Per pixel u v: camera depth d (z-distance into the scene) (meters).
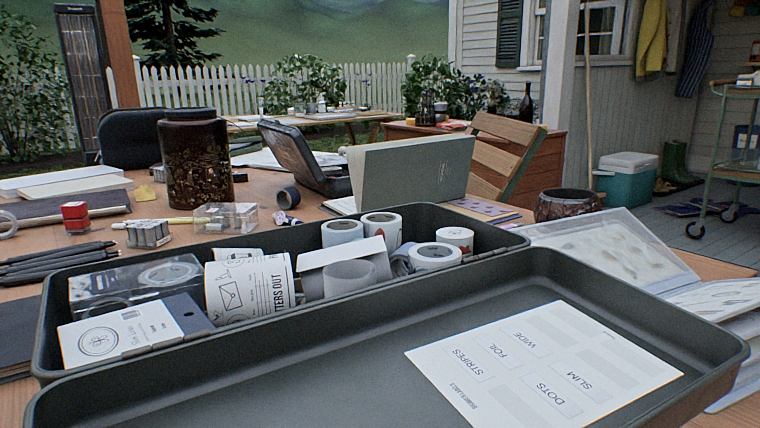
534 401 0.267
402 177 0.749
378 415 0.255
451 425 0.250
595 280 0.355
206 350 0.265
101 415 0.245
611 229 0.571
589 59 3.226
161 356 0.253
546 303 0.364
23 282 0.548
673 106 4.037
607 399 0.270
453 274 0.349
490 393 0.272
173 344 0.256
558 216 0.629
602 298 0.353
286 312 0.292
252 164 1.184
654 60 3.398
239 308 0.339
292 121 2.597
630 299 0.334
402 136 3.405
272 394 0.267
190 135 0.796
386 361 0.296
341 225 0.468
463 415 0.256
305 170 0.868
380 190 0.734
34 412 0.214
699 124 4.299
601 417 0.257
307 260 0.378
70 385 0.233
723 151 4.187
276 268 0.352
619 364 0.299
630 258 0.526
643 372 0.292
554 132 2.872
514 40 5.714
